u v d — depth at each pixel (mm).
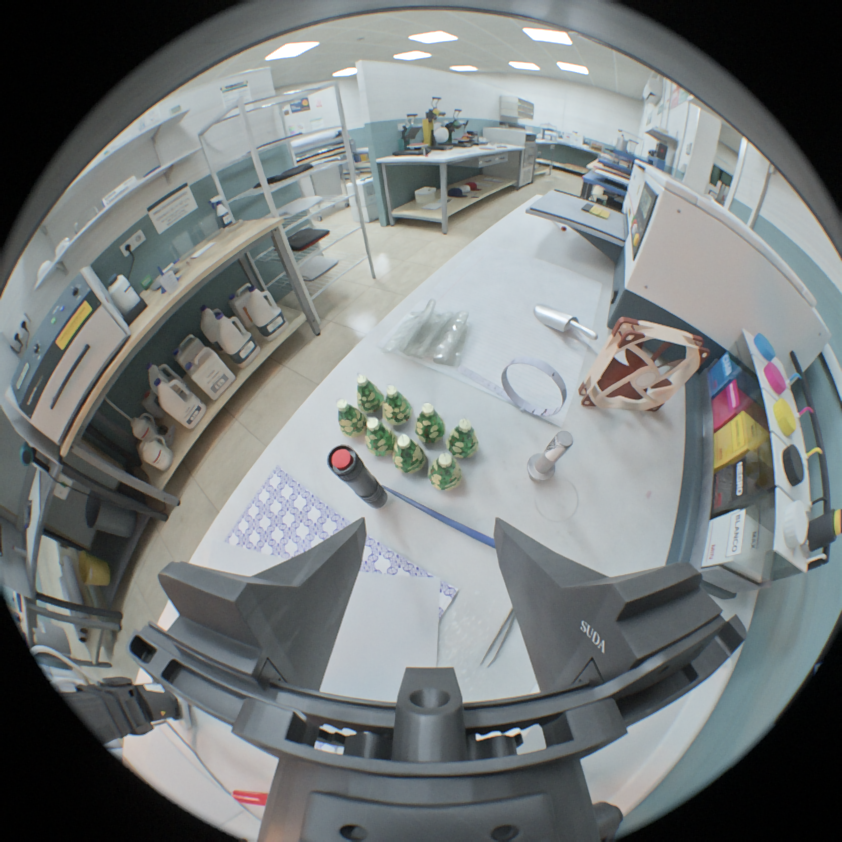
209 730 122
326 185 2637
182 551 1015
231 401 1485
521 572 85
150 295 846
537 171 3876
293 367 1579
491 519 285
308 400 377
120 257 699
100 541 860
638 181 367
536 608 72
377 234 2491
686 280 253
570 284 494
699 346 233
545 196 573
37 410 273
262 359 1423
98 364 538
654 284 294
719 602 182
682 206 180
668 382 289
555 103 3476
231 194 1119
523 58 1880
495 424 342
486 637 222
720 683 88
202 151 730
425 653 214
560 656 54
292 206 1366
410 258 2148
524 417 345
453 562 264
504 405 355
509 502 293
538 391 362
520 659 206
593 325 429
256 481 318
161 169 518
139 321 717
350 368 401
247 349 1355
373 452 313
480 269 522
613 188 1517
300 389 1487
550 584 66
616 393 329
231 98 561
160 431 1169
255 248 1537
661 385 306
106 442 971
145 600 827
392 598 245
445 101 1891
